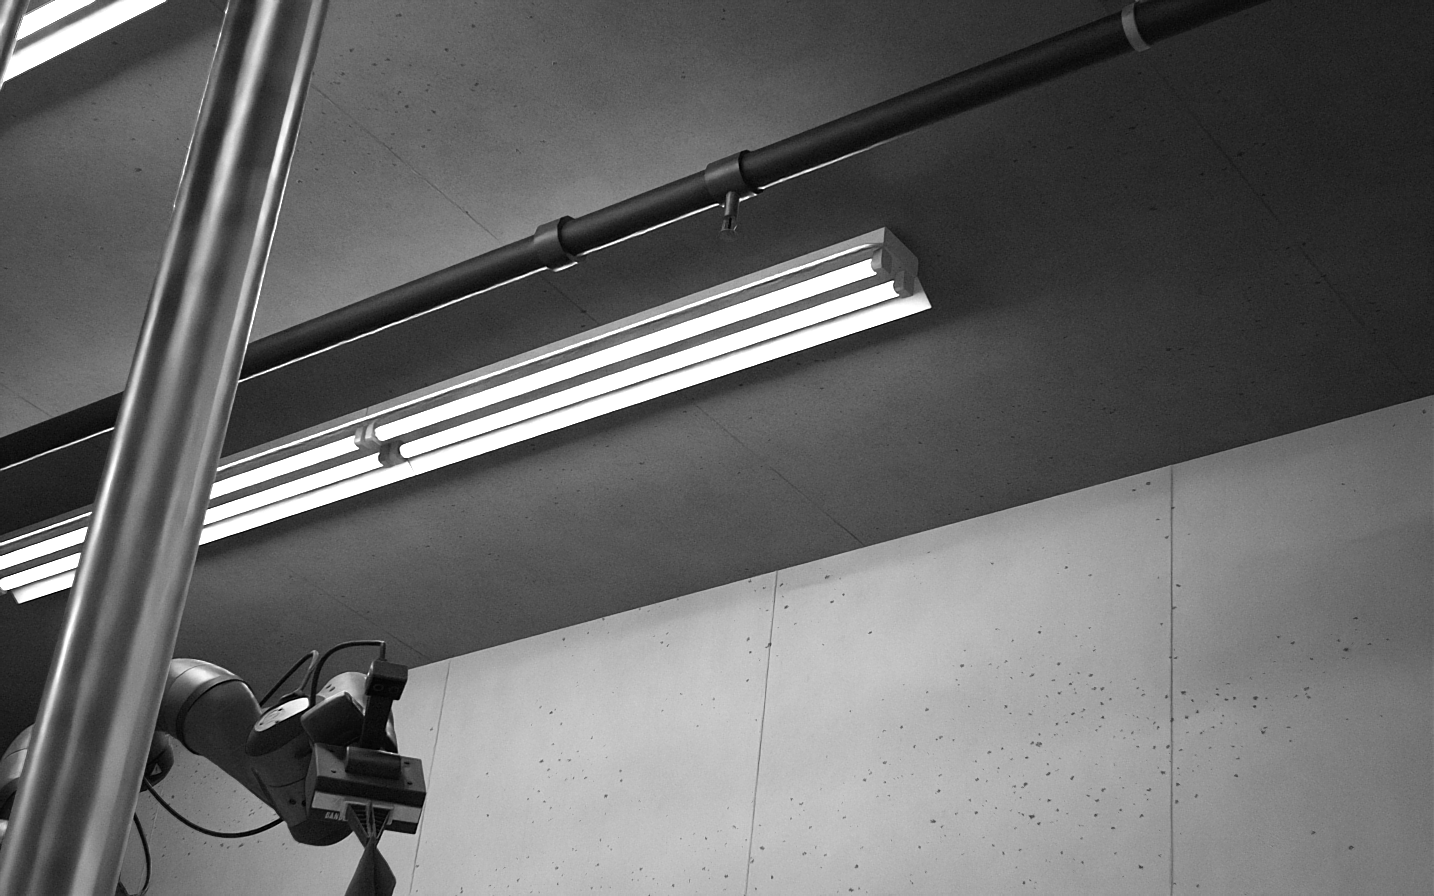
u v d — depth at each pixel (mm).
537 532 5339
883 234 4306
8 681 6230
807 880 4906
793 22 3900
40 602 5845
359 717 2953
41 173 4423
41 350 4916
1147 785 4540
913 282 4359
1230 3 3410
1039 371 4646
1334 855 4244
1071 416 4763
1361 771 4292
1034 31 3865
